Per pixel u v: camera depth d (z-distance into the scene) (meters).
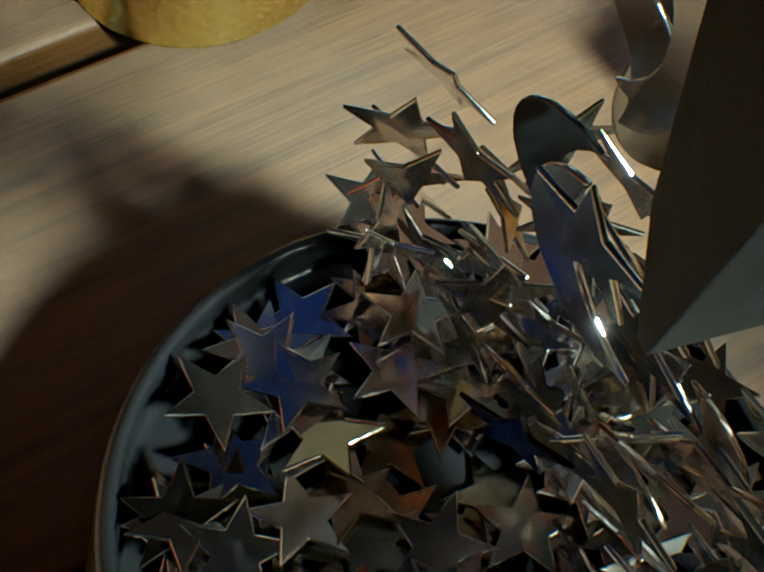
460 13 0.232
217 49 0.220
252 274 0.163
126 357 0.188
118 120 0.209
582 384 0.138
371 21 0.228
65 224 0.198
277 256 0.165
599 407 0.162
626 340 0.114
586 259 0.095
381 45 0.226
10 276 0.192
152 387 0.155
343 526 0.148
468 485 0.158
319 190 0.208
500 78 0.226
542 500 0.155
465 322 0.151
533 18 0.234
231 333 0.162
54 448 0.180
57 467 0.178
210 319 0.162
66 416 0.182
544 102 0.106
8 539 0.172
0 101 0.208
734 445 0.120
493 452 0.161
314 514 0.148
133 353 0.189
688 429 0.158
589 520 0.149
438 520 0.149
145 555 0.143
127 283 0.195
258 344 0.159
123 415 0.151
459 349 0.165
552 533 0.152
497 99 0.223
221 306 0.162
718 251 0.069
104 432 0.182
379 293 0.167
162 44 0.218
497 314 0.133
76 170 0.203
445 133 0.127
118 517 0.149
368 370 0.164
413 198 0.147
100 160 0.205
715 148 0.065
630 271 0.090
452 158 0.215
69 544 0.173
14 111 0.207
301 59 0.222
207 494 0.148
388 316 0.165
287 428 0.152
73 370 0.186
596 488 0.115
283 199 0.206
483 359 0.161
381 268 0.164
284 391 0.154
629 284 0.090
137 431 0.154
